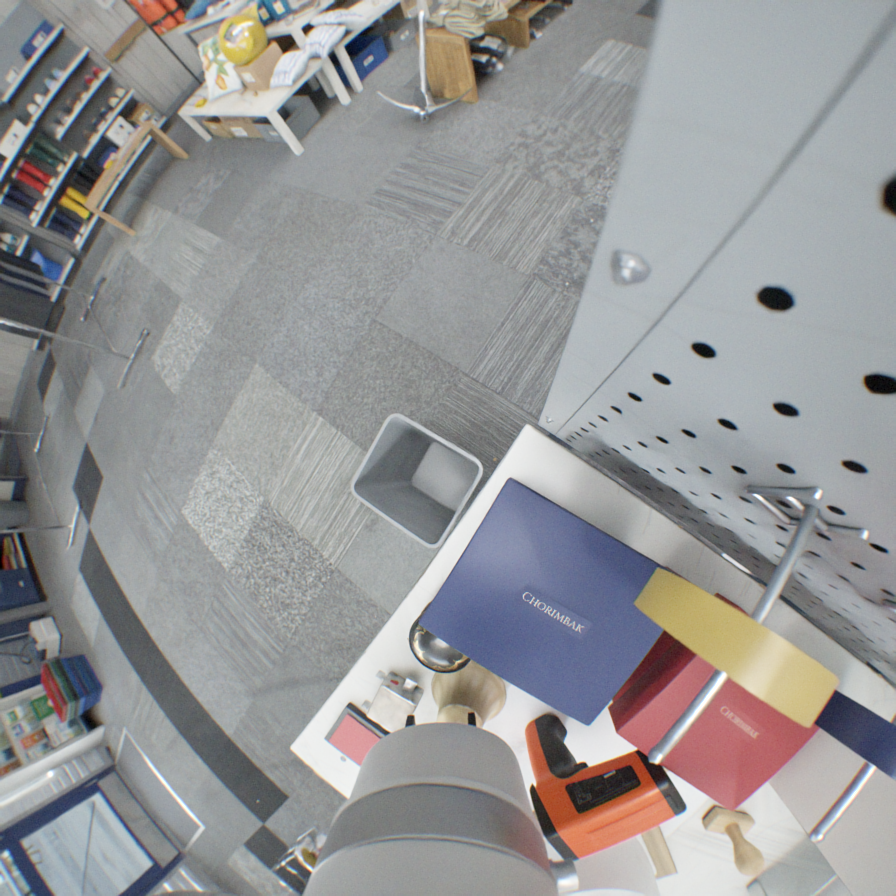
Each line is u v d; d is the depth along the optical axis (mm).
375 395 1349
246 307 1594
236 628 1416
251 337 1557
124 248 2141
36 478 2242
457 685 278
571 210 1235
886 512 51
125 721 1638
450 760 98
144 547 1644
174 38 1873
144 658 1595
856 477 53
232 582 1443
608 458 240
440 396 1283
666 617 81
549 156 1284
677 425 107
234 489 1485
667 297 57
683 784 232
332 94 1678
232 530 1467
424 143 1453
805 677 50
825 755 124
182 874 1273
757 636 60
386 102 1568
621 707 179
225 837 1343
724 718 147
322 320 1455
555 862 63
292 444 1423
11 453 2559
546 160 1285
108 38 1427
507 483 198
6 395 2441
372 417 1342
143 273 1966
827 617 178
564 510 189
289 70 1233
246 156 1825
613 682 169
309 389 1430
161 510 1621
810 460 63
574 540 185
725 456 99
